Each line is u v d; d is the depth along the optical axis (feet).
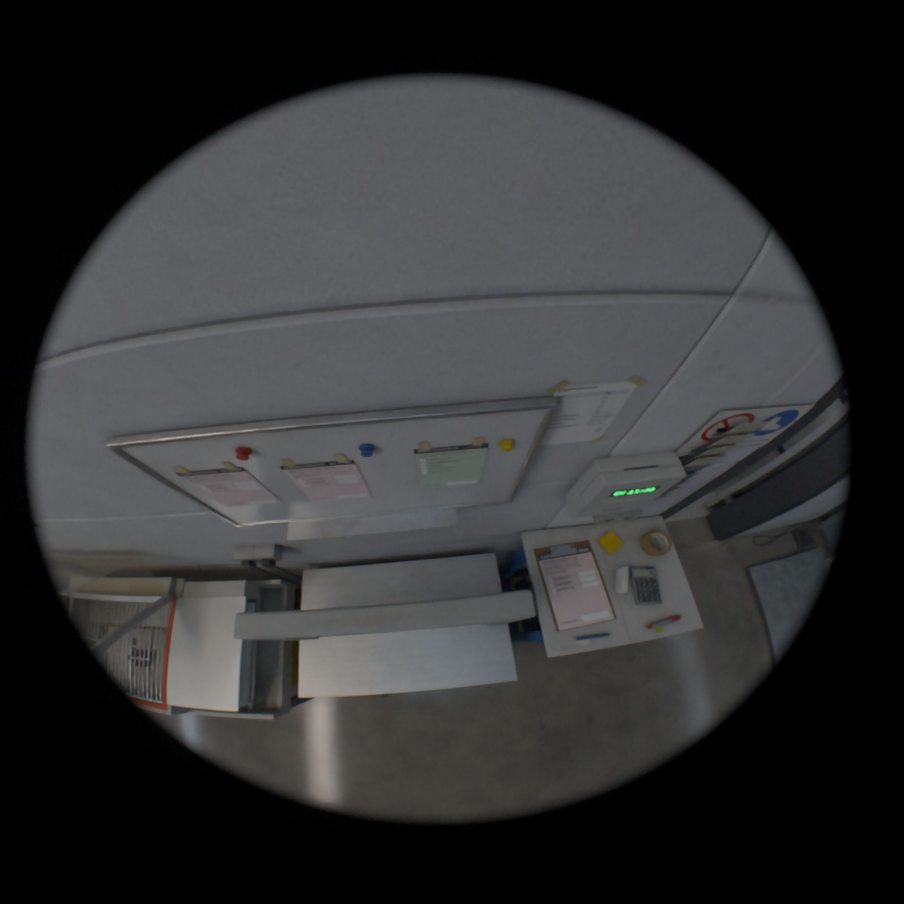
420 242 1.136
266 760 5.444
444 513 3.291
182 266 1.090
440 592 4.851
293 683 5.560
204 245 1.040
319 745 5.663
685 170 0.923
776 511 5.905
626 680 6.160
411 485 2.789
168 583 4.434
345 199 0.983
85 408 1.644
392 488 2.806
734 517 7.004
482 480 2.834
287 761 5.465
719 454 2.777
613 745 5.523
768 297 1.410
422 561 5.090
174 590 4.489
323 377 1.678
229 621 4.264
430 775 5.392
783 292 1.376
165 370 1.506
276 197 0.947
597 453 2.720
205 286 1.175
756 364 1.864
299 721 5.889
